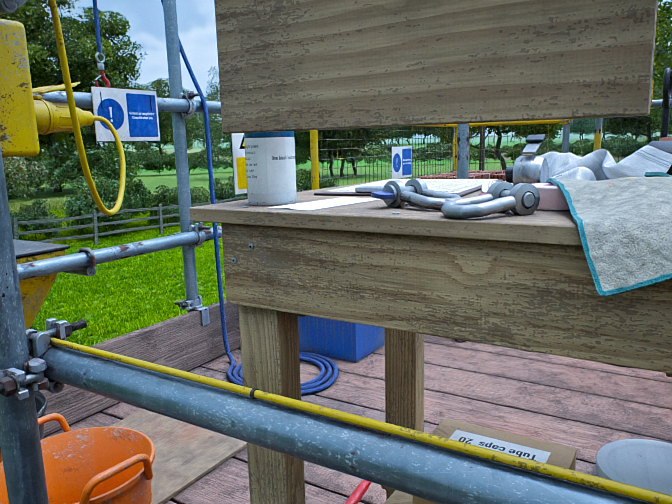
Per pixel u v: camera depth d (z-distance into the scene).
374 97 0.513
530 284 0.554
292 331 0.788
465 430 1.073
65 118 0.963
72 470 1.344
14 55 0.866
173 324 2.233
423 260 0.609
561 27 0.425
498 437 1.045
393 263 0.629
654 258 0.463
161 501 1.454
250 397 0.629
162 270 16.275
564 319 0.543
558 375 2.185
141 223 25.977
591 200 0.556
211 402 0.635
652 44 0.397
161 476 1.560
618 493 0.434
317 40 0.534
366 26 0.505
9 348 0.750
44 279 1.865
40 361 0.771
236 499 1.470
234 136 2.405
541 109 0.442
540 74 0.438
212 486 1.530
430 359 2.380
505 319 0.573
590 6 0.412
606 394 2.013
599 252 0.485
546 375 2.188
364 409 1.949
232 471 1.598
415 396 1.171
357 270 0.654
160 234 23.032
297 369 0.805
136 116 1.985
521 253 0.553
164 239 2.149
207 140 2.257
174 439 1.757
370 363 2.354
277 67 0.562
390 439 0.533
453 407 1.946
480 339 0.591
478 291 0.583
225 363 2.397
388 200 0.687
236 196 26.787
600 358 0.532
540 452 0.990
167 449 1.699
